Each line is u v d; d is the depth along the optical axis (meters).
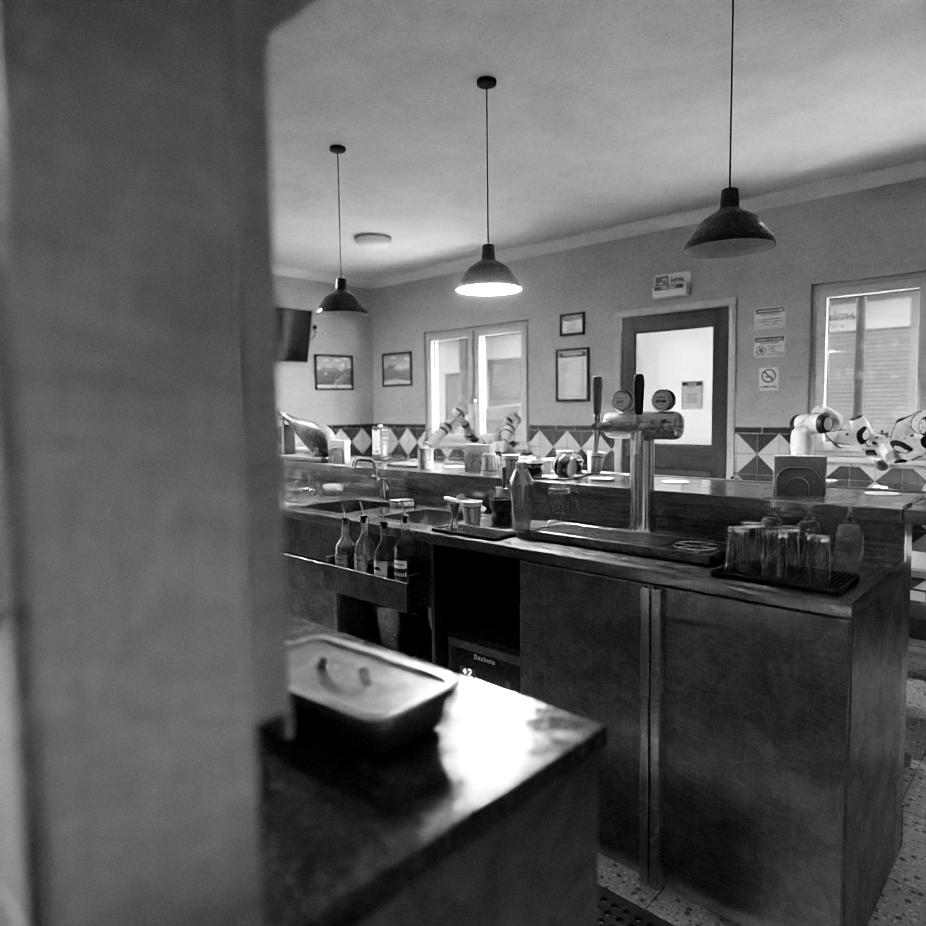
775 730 1.621
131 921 0.402
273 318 0.555
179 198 0.405
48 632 0.363
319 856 0.670
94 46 0.368
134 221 0.386
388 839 0.695
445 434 5.472
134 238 0.387
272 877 0.641
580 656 1.991
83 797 0.380
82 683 0.377
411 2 2.441
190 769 0.425
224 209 0.425
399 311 7.436
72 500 0.369
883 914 1.782
